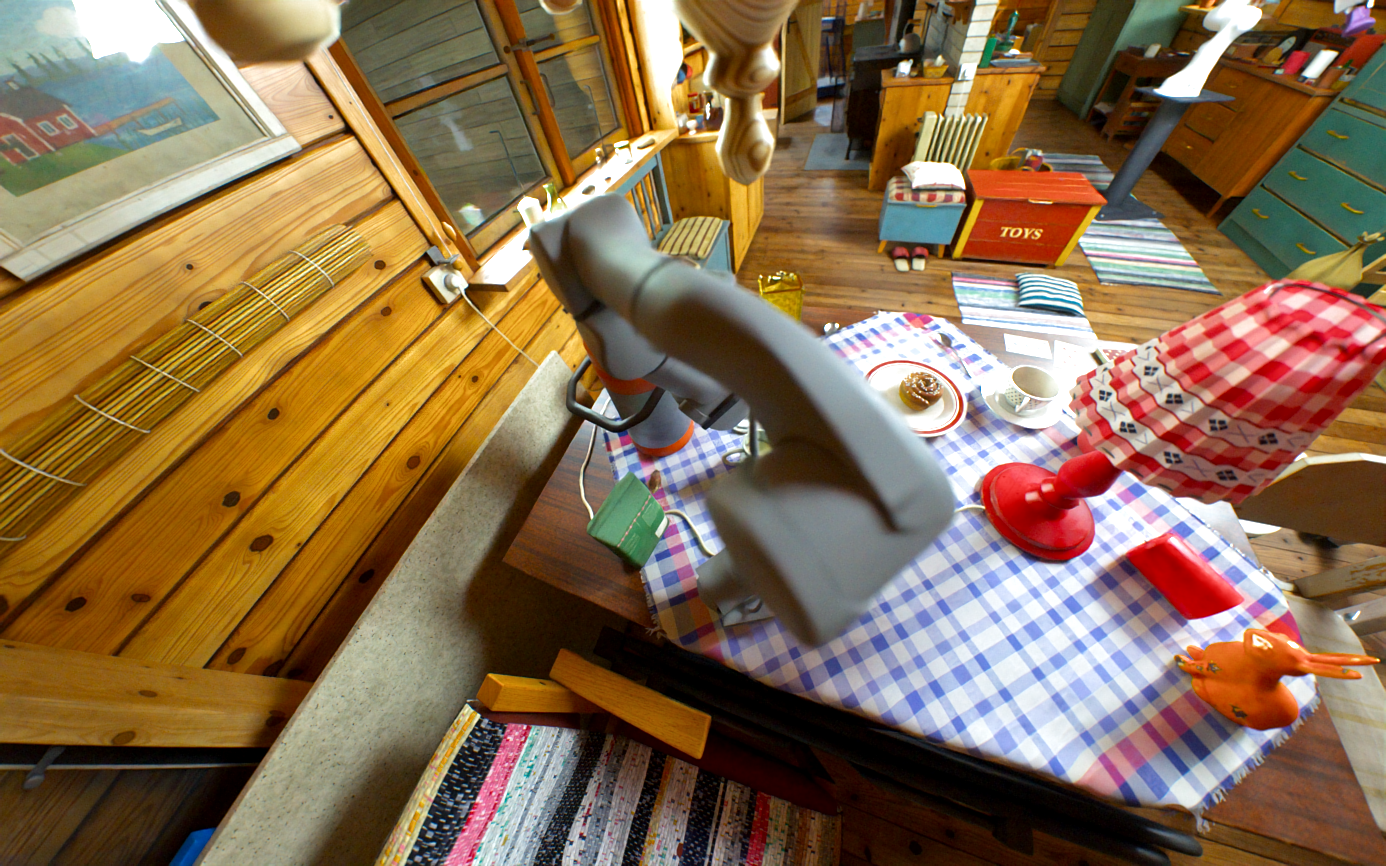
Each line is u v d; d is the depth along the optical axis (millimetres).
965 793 432
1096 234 2020
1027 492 497
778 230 2616
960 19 2066
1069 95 3407
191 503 527
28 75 317
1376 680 470
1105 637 400
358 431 769
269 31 85
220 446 554
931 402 634
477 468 667
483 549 685
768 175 3330
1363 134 1222
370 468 813
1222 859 609
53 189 353
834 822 515
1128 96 2605
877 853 744
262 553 628
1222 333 244
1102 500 498
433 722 596
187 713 424
